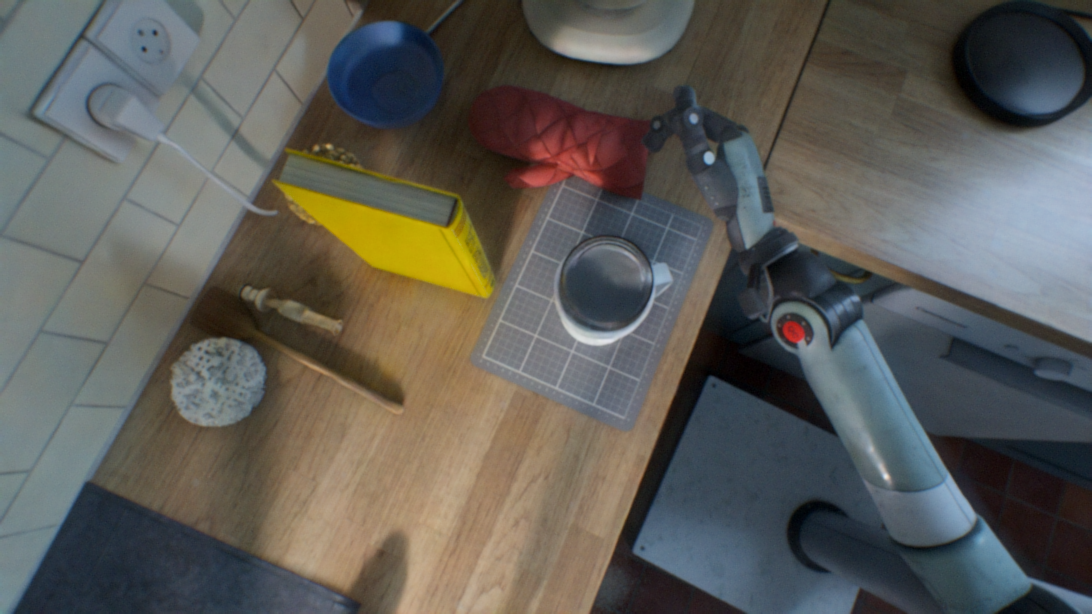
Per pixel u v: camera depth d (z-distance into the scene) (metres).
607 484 0.597
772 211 0.542
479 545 0.585
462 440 0.607
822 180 0.667
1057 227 0.654
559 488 0.596
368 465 0.602
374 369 0.623
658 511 1.168
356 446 0.606
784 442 1.196
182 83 0.514
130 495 0.596
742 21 0.712
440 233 0.423
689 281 0.640
